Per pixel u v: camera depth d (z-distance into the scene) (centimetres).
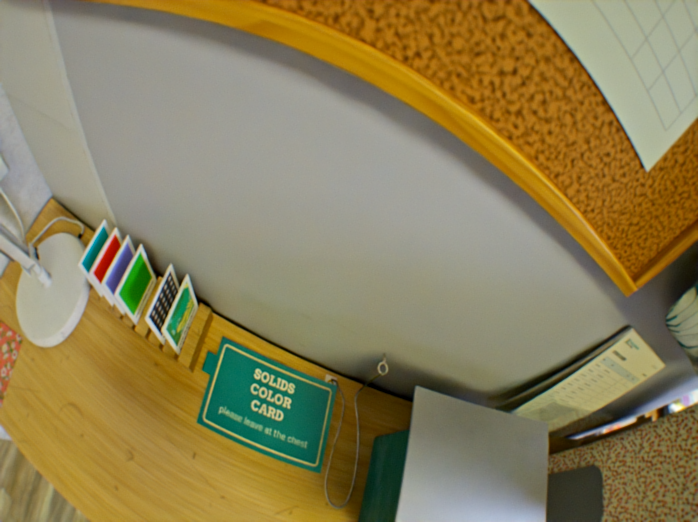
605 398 31.7
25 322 25.6
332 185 21.1
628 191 11.9
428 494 23.4
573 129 11.5
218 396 38.3
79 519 56.2
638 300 18.5
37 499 48.7
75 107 20.2
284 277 31.8
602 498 29.6
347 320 34.8
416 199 19.9
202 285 40.5
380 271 26.6
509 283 23.0
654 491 20.2
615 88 8.7
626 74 7.9
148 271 36.1
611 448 32.9
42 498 50.3
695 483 13.8
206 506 30.2
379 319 32.7
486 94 12.4
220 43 14.7
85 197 34.1
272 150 20.1
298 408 41.9
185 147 21.7
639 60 7.1
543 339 27.5
